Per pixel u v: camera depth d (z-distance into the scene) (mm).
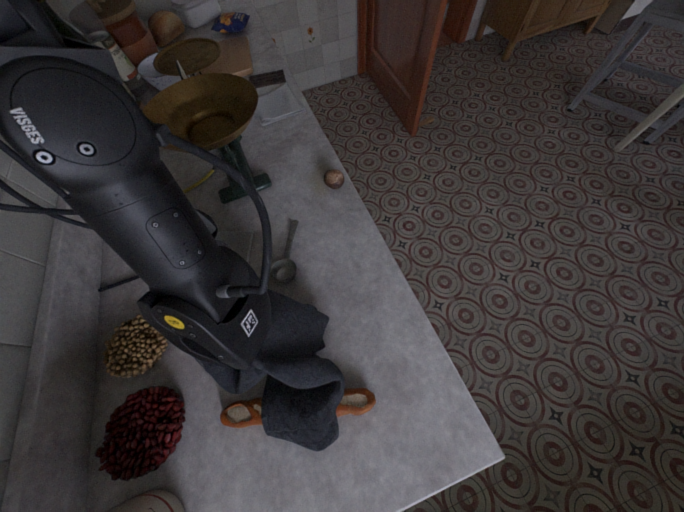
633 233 1460
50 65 134
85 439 413
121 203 169
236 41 956
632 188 1595
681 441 1043
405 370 434
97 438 422
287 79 853
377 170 1812
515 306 1322
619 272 1366
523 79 2154
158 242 188
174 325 225
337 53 2156
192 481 387
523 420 1106
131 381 458
